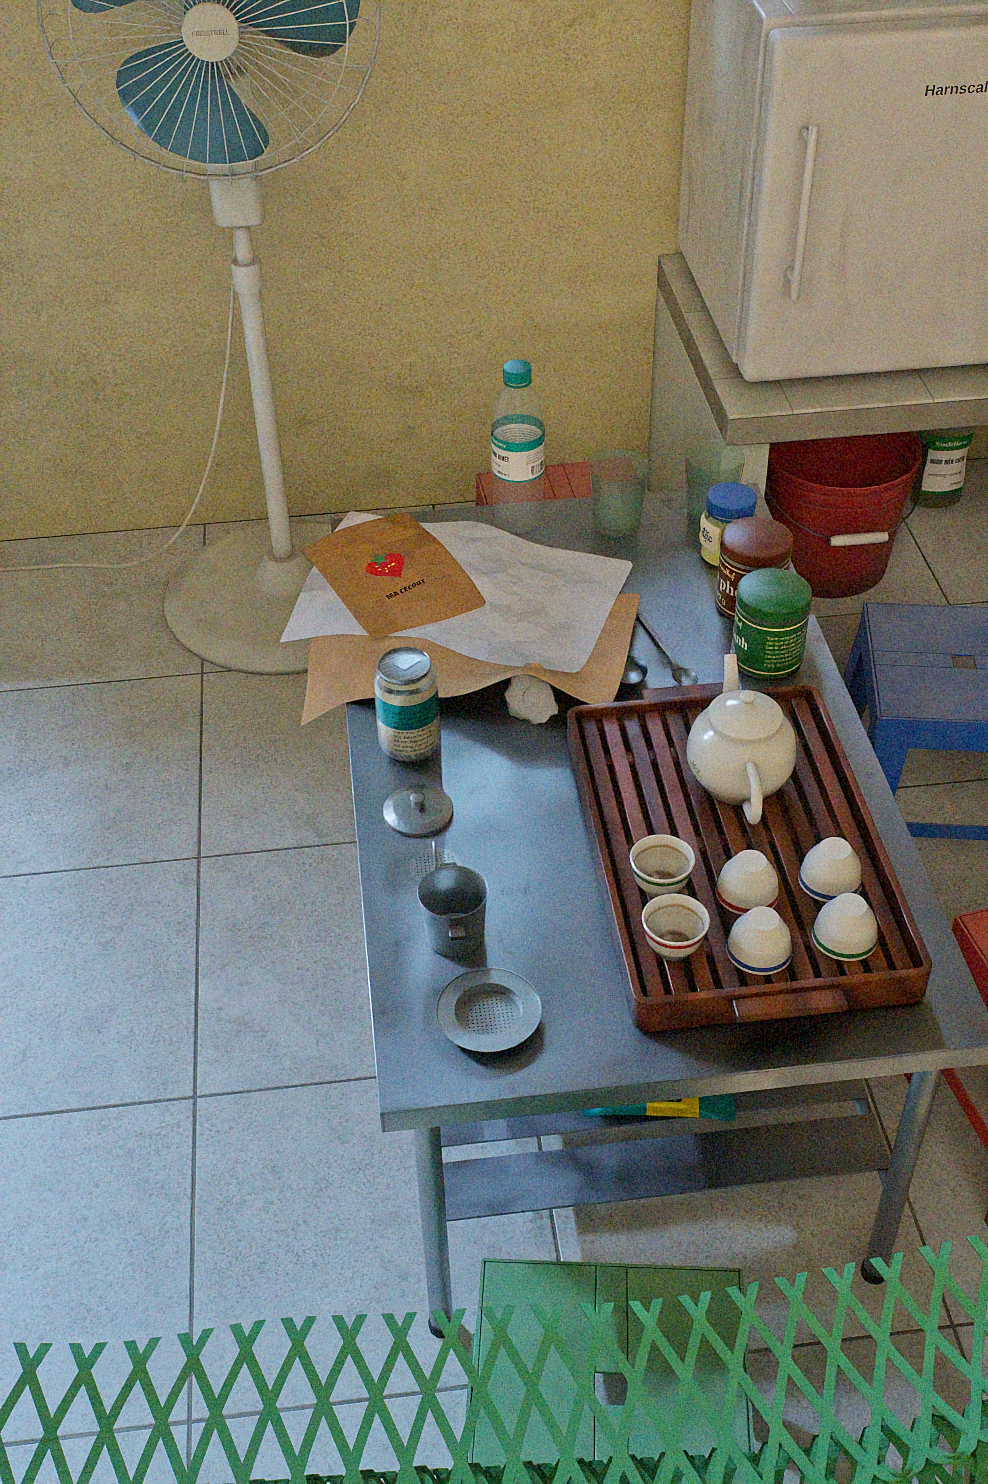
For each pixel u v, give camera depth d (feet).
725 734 5.100
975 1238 3.263
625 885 5.042
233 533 9.116
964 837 7.005
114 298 8.355
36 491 9.056
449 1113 4.622
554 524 6.688
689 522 6.680
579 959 4.979
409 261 8.414
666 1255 5.866
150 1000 6.772
